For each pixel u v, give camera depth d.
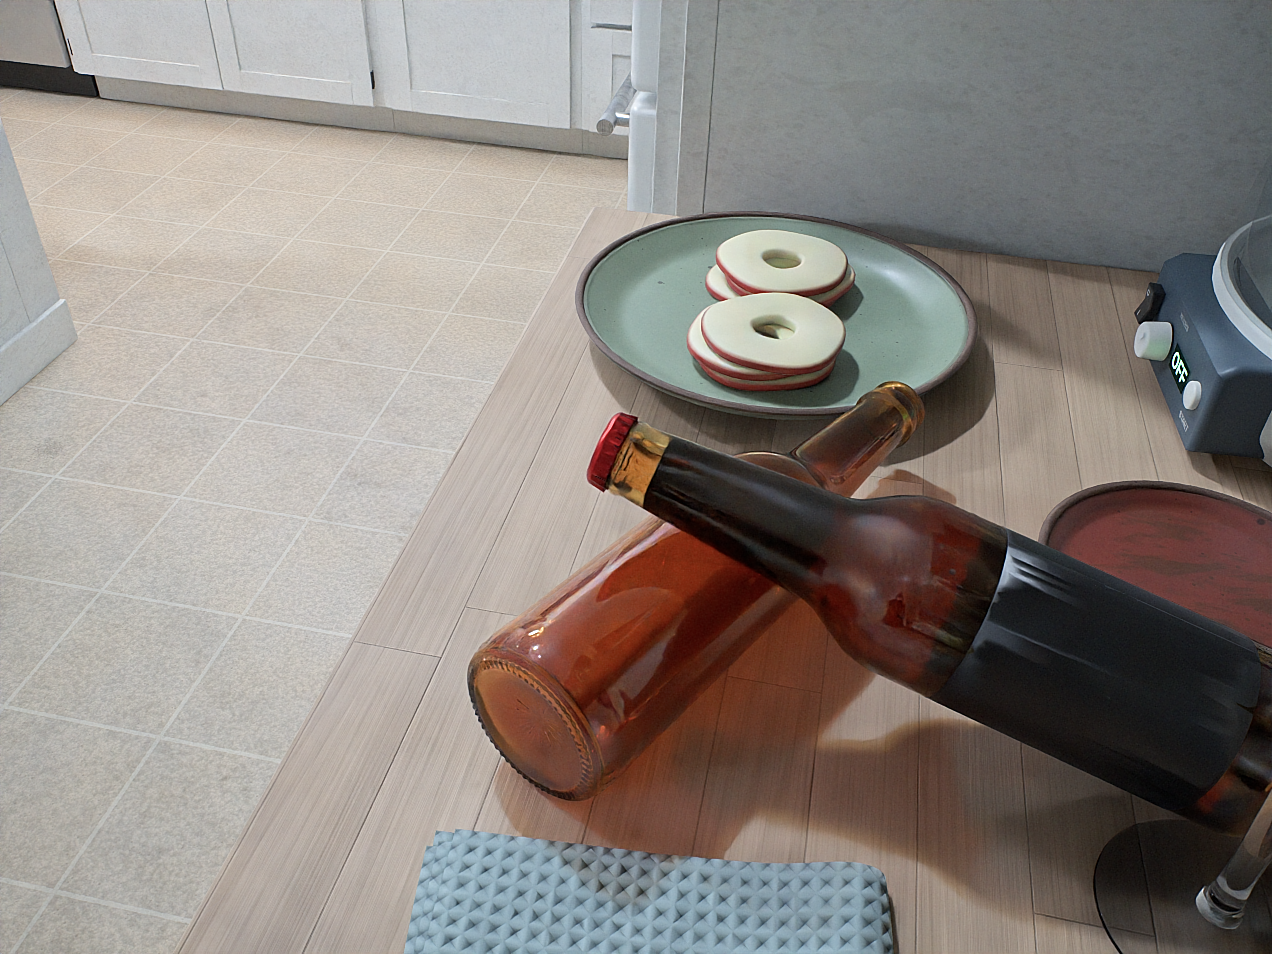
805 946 0.327
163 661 1.612
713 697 0.409
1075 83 0.647
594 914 0.335
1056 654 0.338
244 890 0.345
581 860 0.347
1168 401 0.550
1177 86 0.637
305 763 0.382
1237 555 0.465
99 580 1.736
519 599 0.446
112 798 1.432
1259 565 0.460
